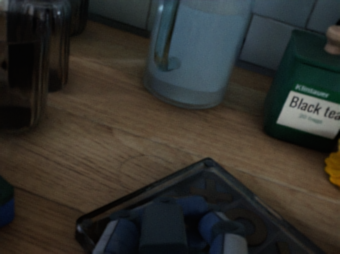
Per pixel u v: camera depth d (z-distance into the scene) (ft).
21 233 1.010
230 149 1.464
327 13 1.827
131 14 2.082
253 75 1.983
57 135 1.333
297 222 1.237
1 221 0.992
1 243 0.977
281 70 1.565
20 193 1.110
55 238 1.018
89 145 1.326
